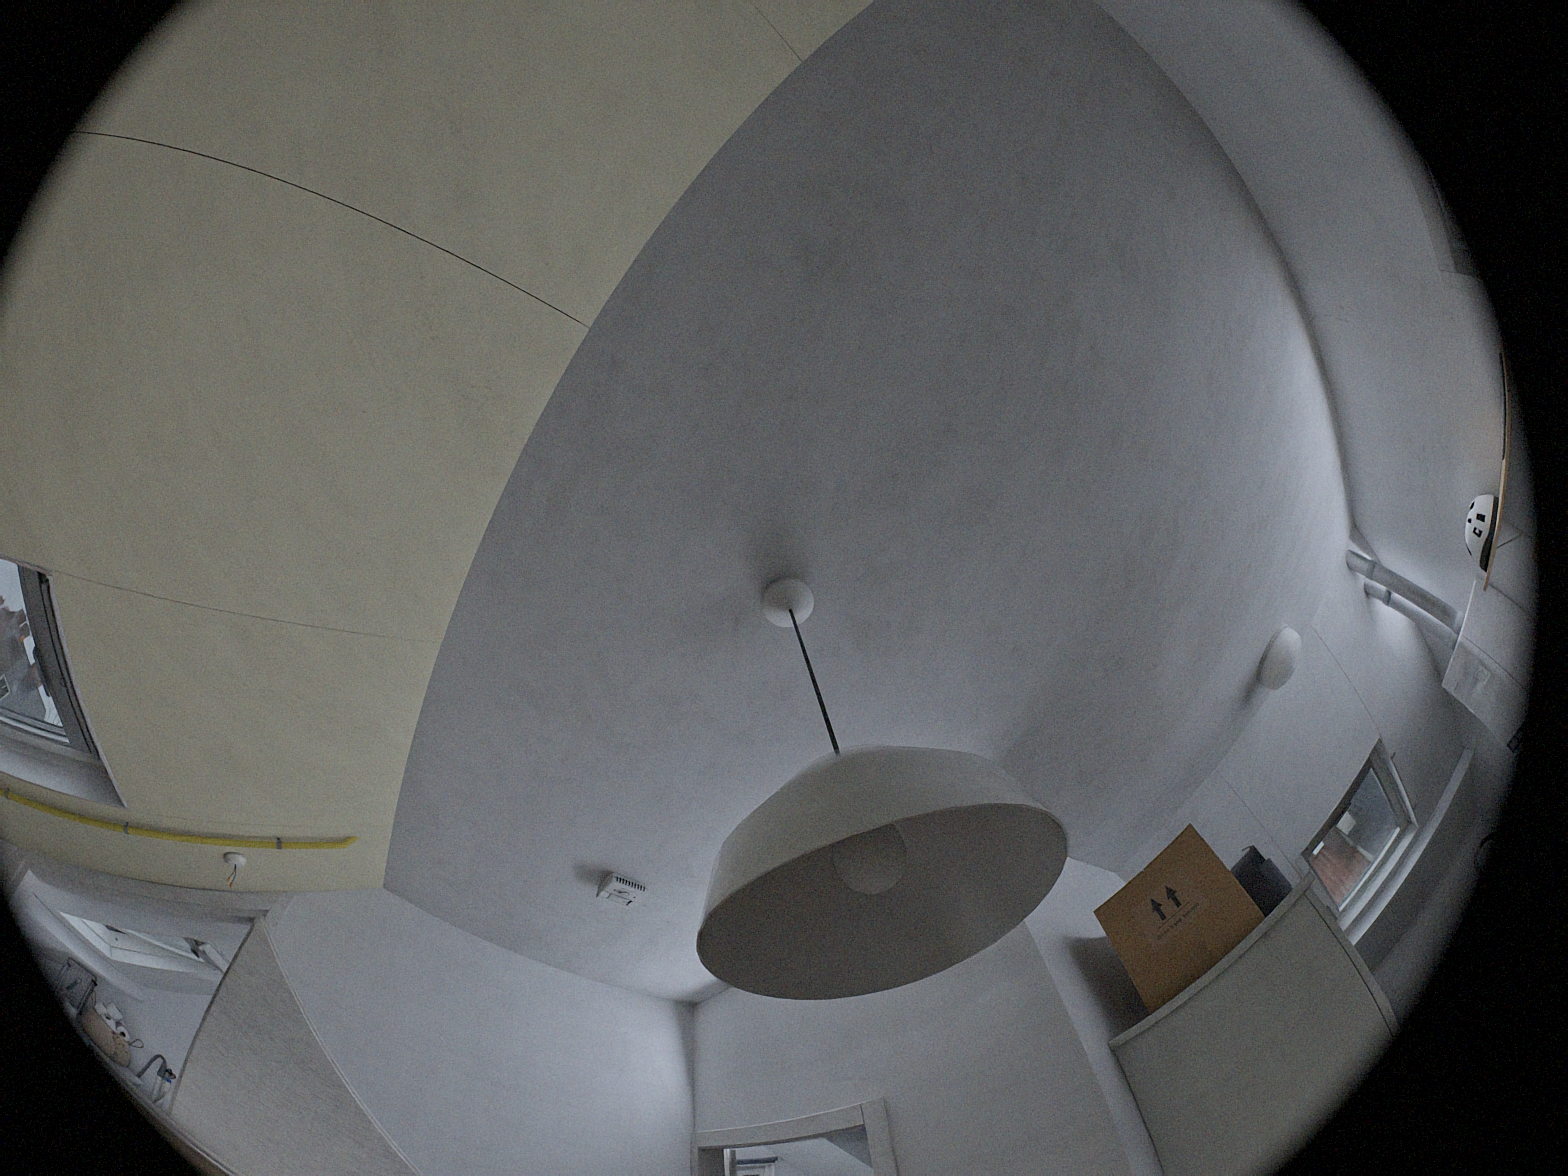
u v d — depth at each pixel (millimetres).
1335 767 804
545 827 1011
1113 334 649
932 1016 772
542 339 606
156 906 406
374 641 715
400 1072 648
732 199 574
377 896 1128
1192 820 1216
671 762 937
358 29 159
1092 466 744
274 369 381
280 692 619
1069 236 583
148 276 169
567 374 660
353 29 155
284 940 737
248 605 507
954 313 646
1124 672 936
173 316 230
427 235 416
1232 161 429
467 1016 973
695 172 551
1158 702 994
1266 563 857
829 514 762
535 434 691
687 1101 1058
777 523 763
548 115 391
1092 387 688
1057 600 845
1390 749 574
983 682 906
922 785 235
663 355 660
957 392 694
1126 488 762
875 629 843
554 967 1341
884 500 757
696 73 432
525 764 932
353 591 637
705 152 534
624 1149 777
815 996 310
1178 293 605
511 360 598
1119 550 812
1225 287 583
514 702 870
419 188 369
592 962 1311
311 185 275
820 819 235
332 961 813
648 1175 704
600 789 962
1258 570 863
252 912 714
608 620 813
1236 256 546
